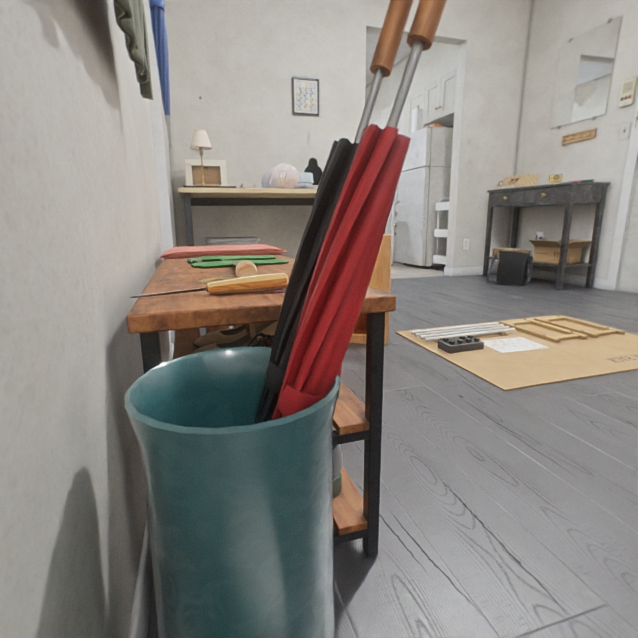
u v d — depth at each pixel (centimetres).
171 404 42.1
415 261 472.0
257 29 307.0
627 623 58.6
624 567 67.3
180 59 295.5
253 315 52.9
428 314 244.4
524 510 79.8
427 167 438.7
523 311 249.8
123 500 50.6
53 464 28.6
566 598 61.8
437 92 461.9
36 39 32.4
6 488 21.9
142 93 73.4
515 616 59.0
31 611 24.1
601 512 79.4
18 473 23.3
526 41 378.2
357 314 36.2
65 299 33.9
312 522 35.2
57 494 29.0
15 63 27.7
